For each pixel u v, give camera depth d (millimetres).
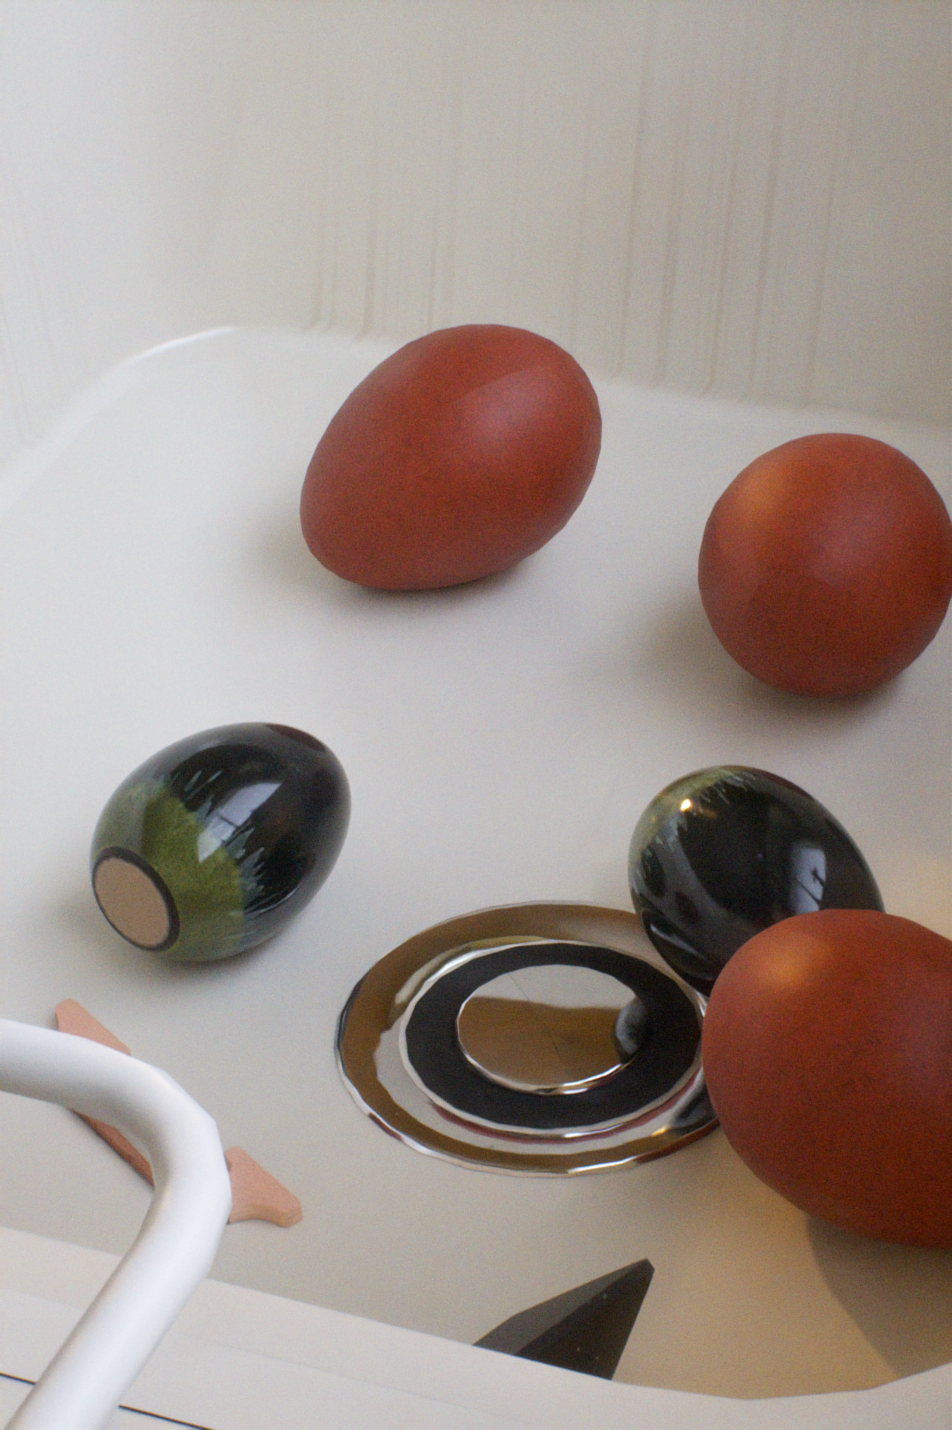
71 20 1038
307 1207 800
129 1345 315
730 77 1013
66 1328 504
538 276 1061
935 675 950
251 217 1083
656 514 1015
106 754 935
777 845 819
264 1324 503
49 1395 309
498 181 1053
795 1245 786
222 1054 841
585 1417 488
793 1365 758
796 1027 759
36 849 904
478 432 951
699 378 1057
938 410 1035
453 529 958
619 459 1038
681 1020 845
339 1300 777
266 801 847
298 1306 506
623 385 1065
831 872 818
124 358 1083
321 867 859
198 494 1031
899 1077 751
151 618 983
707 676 953
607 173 1039
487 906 881
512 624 975
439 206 1063
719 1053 773
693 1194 799
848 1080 753
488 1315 772
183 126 1069
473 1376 494
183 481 1037
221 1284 510
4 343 1030
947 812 904
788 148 1016
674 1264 783
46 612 987
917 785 913
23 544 1014
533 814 909
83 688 958
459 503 954
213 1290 509
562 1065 829
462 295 1073
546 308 1065
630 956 864
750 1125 767
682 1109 819
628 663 959
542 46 1029
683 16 1010
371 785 921
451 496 953
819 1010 758
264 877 844
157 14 1052
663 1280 779
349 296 1087
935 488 936
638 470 1033
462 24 1035
